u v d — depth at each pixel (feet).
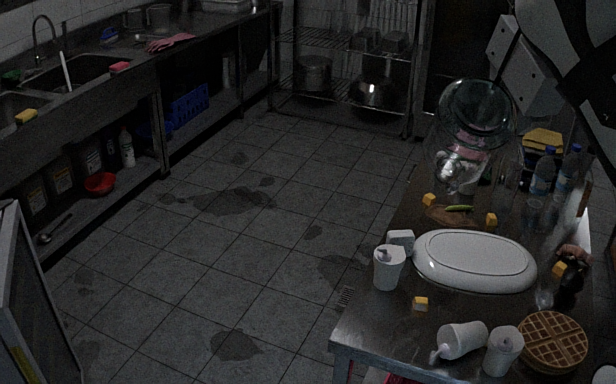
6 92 7.570
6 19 7.624
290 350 6.593
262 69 14.379
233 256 8.198
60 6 8.788
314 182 10.139
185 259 8.103
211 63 12.693
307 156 11.030
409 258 4.195
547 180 4.635
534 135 5.536
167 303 7.256
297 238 8.625
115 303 7.198
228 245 8.432
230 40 14.311
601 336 6.594
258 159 10.888
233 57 12.580
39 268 4.935
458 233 4.331
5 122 7.766
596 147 1.358
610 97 1.244
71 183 8.800
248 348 6.602
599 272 7.828
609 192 10.065
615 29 1.353
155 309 7.142
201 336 6.749
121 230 8.702
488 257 4.056
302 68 12.296
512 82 2.101
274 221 9.022
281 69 14.118
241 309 7.208
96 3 9.701
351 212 9.290
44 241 7.561
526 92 2.008
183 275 7.781
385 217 9.173
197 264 8.010
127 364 6.261
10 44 7.927
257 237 8.629
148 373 6.164
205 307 7.220
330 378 6.210
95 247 8.279
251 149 11.265
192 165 10.642
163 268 7.902
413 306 3.717
